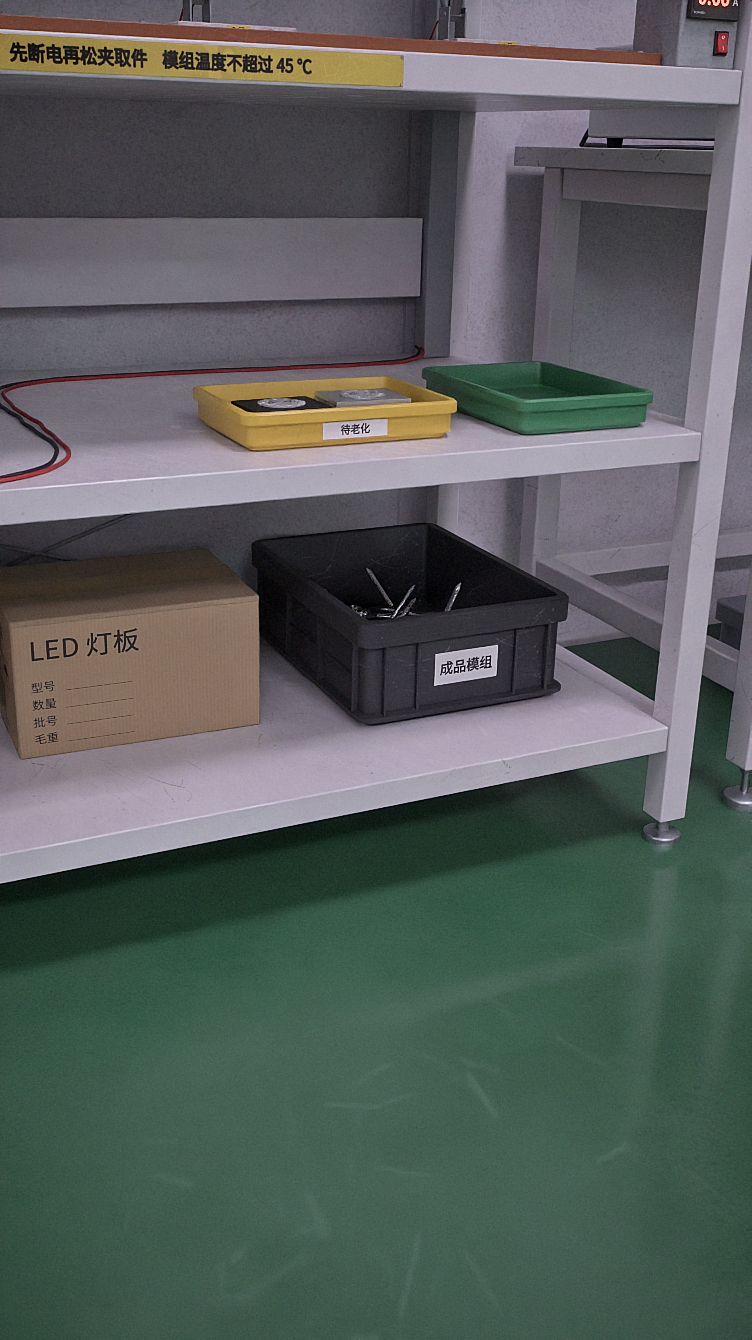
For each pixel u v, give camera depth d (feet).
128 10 5.171
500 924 4.534
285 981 4.198
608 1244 3.219
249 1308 3.019
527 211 6.189
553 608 4.946
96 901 4.613
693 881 4.830
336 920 4.534
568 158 5.623
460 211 5.851
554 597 4.964
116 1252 3.162
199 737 4.715
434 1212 3.303
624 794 5.470
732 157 4.194
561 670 5.400
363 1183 3.390
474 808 5.324
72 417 4.502
